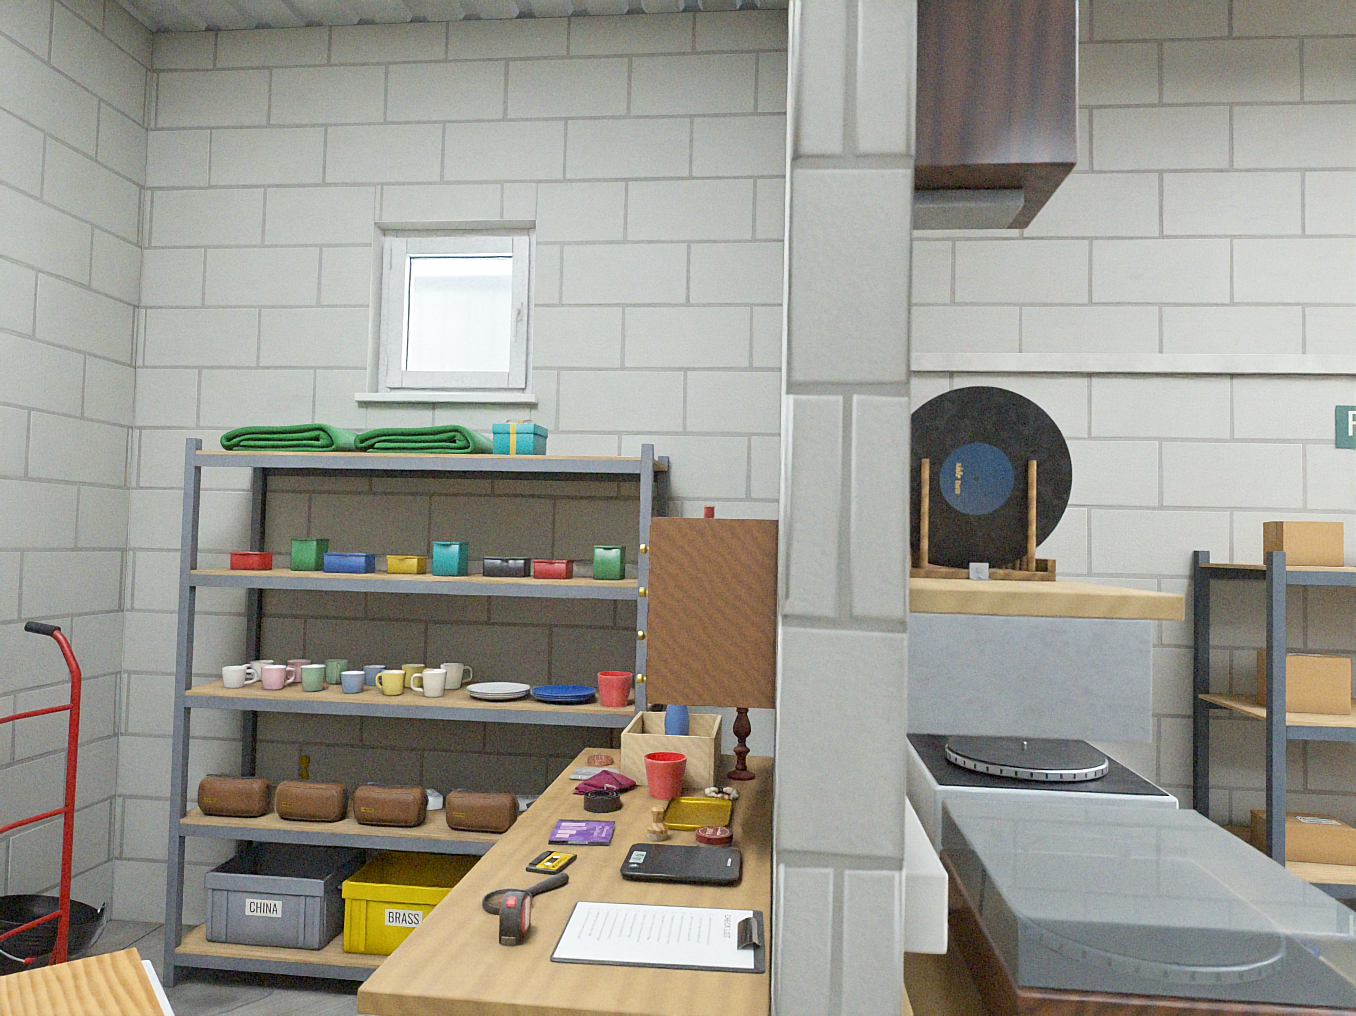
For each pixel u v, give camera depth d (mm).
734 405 3156
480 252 3337
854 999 860
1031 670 903
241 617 3308
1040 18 968
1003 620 907
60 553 3046
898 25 894
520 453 2828
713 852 1797
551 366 3228
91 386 3168
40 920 2484
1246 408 2983
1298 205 2992
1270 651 2502
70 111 3044
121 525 3330
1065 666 900
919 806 1532
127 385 3346
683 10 3265
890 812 864
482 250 3336
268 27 3434
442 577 2812
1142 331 3027
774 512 3127
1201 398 2999
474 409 3249
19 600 2884
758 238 3170
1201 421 2995
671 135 3218
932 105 976
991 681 906
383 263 3396
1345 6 3002
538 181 3262
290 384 3326
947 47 977
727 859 1759
